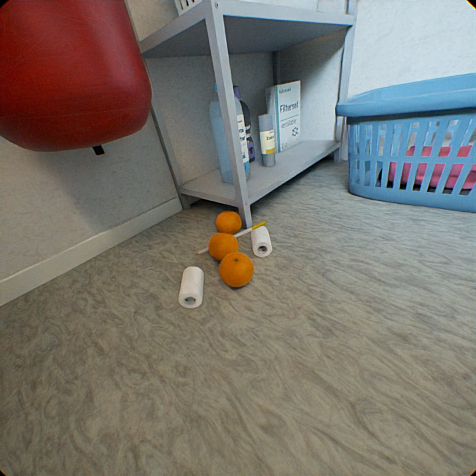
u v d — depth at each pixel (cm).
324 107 94.7
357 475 21.9
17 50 24.9
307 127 103.7
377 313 35.4
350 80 84.3
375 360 29.9
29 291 55.6
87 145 35.4
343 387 27.9
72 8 25.9
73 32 26.5
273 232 59.8
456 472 20.8
